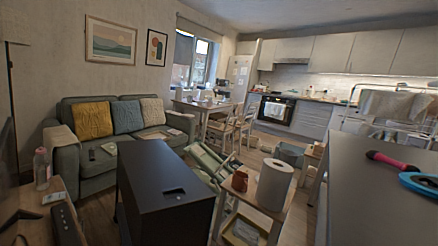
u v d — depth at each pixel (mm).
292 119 3301
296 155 2107
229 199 1490
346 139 1208
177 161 942
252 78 3891
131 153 991
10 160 545
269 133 3648
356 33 2970
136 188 700
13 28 1194
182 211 648
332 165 795
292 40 3408
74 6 1717
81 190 1262
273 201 799
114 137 1755
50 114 1778
